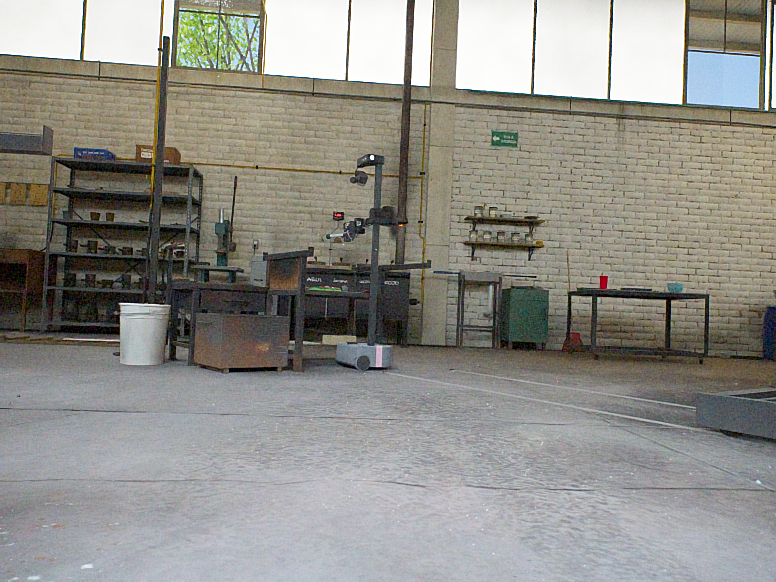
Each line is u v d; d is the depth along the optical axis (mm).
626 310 7546
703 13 8463
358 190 7331
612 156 7605
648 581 915
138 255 7089
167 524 1060
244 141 7237
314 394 2719
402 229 7142
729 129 7739
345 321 7262
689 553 1034
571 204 7536
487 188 7457
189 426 1902
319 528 1072
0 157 7001
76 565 885
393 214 3980
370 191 7337
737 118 7747
